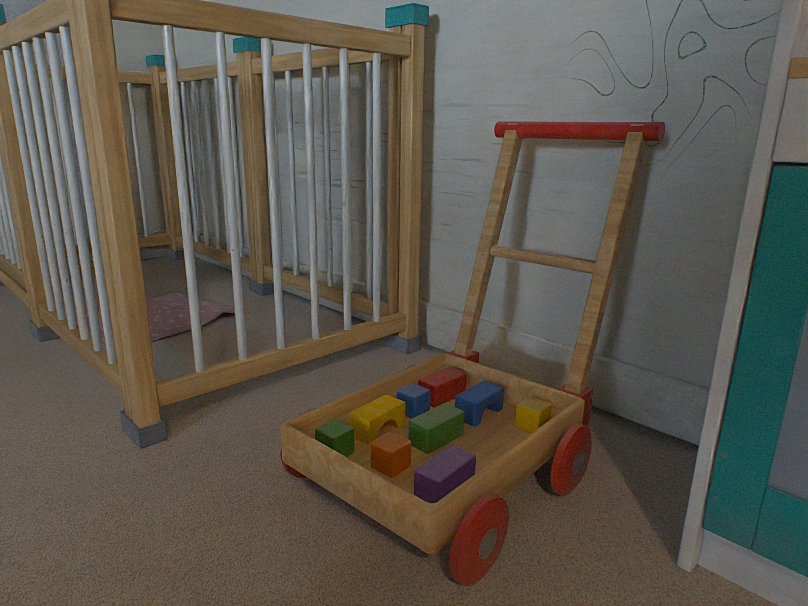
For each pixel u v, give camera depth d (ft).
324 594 1.849
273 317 4.519
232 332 4.178
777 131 1.539
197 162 6.128
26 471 2.478
